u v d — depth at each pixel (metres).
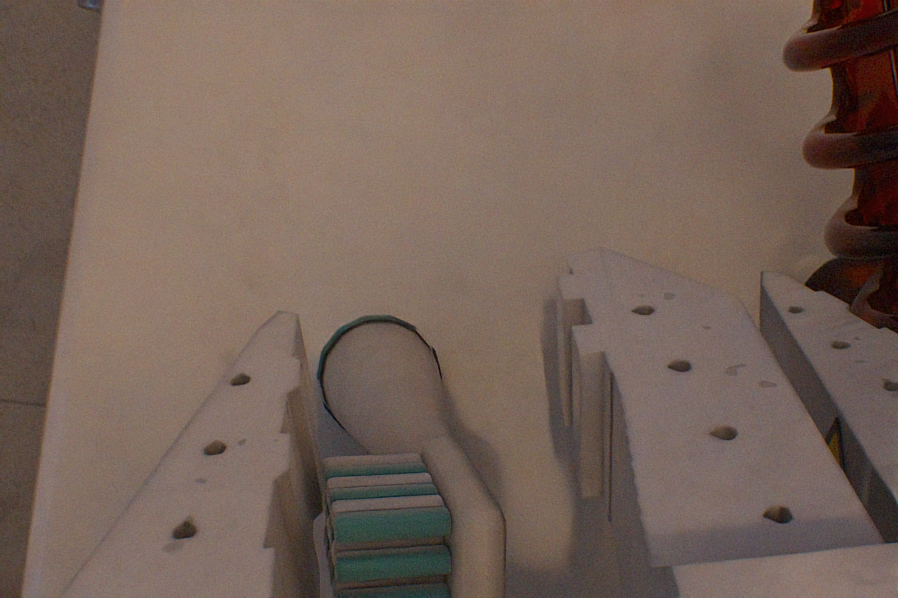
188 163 0.154
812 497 0.079
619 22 0.162
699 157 0.168
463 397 0.167
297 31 0.154
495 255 0.164
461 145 0.161
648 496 0.081
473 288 0.164
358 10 0.155
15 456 0.993
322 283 0.160
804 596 0.060
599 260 0.113
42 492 0.158
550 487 0.171
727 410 0.089
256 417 0.095
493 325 0.166
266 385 0.100
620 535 0.098
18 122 0.950
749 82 0.167
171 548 0.082
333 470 0.100
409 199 0.161
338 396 0.145
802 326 0.120
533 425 0.169
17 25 0.938
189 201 0.155
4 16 0.935
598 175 0.165
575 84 0.162
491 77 0.160
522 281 0.166
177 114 0.153
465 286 0.164
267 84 0.154
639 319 0.103
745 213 0.170
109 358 0.156
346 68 0.156
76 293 0.154
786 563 0.062
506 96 0.161
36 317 0.978
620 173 0.166
